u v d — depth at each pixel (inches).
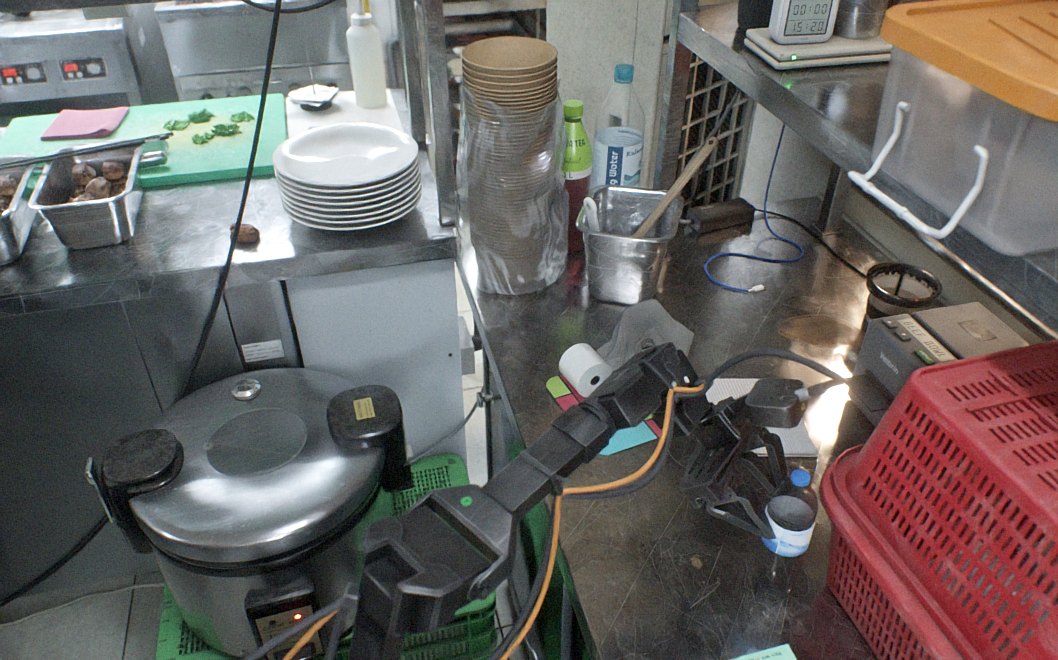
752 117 70.31
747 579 36.80
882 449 31.01
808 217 63.19
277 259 55.36
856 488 32.48
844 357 49.41
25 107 128.87
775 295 54.75
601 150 55.69
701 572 37.09
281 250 56.15
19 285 52.88
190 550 47.23
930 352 40.89
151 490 49.71
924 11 29.30
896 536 30.56
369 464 51.54
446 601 24.90
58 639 70.09
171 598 58.93
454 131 120.87
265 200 62.00
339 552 51.12
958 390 29.33
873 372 43.55
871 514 31.73
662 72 59.31
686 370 32.14
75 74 102.38
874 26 40.82
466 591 25.89
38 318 53.89
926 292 50.33
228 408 55.47
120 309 54.93
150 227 58.77
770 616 35.30
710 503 32.81
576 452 29.43
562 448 29.63
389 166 57.78
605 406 30.21
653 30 57.39
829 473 33.93
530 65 51.72
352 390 55.50
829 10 39.68
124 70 102.91
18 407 57.45
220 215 60.14
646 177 63.67
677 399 31.21
